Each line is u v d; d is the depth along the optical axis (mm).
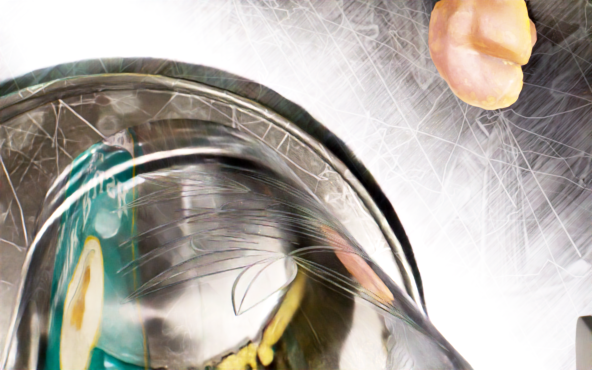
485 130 546
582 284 549
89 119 536
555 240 548
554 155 548
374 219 525
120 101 536
